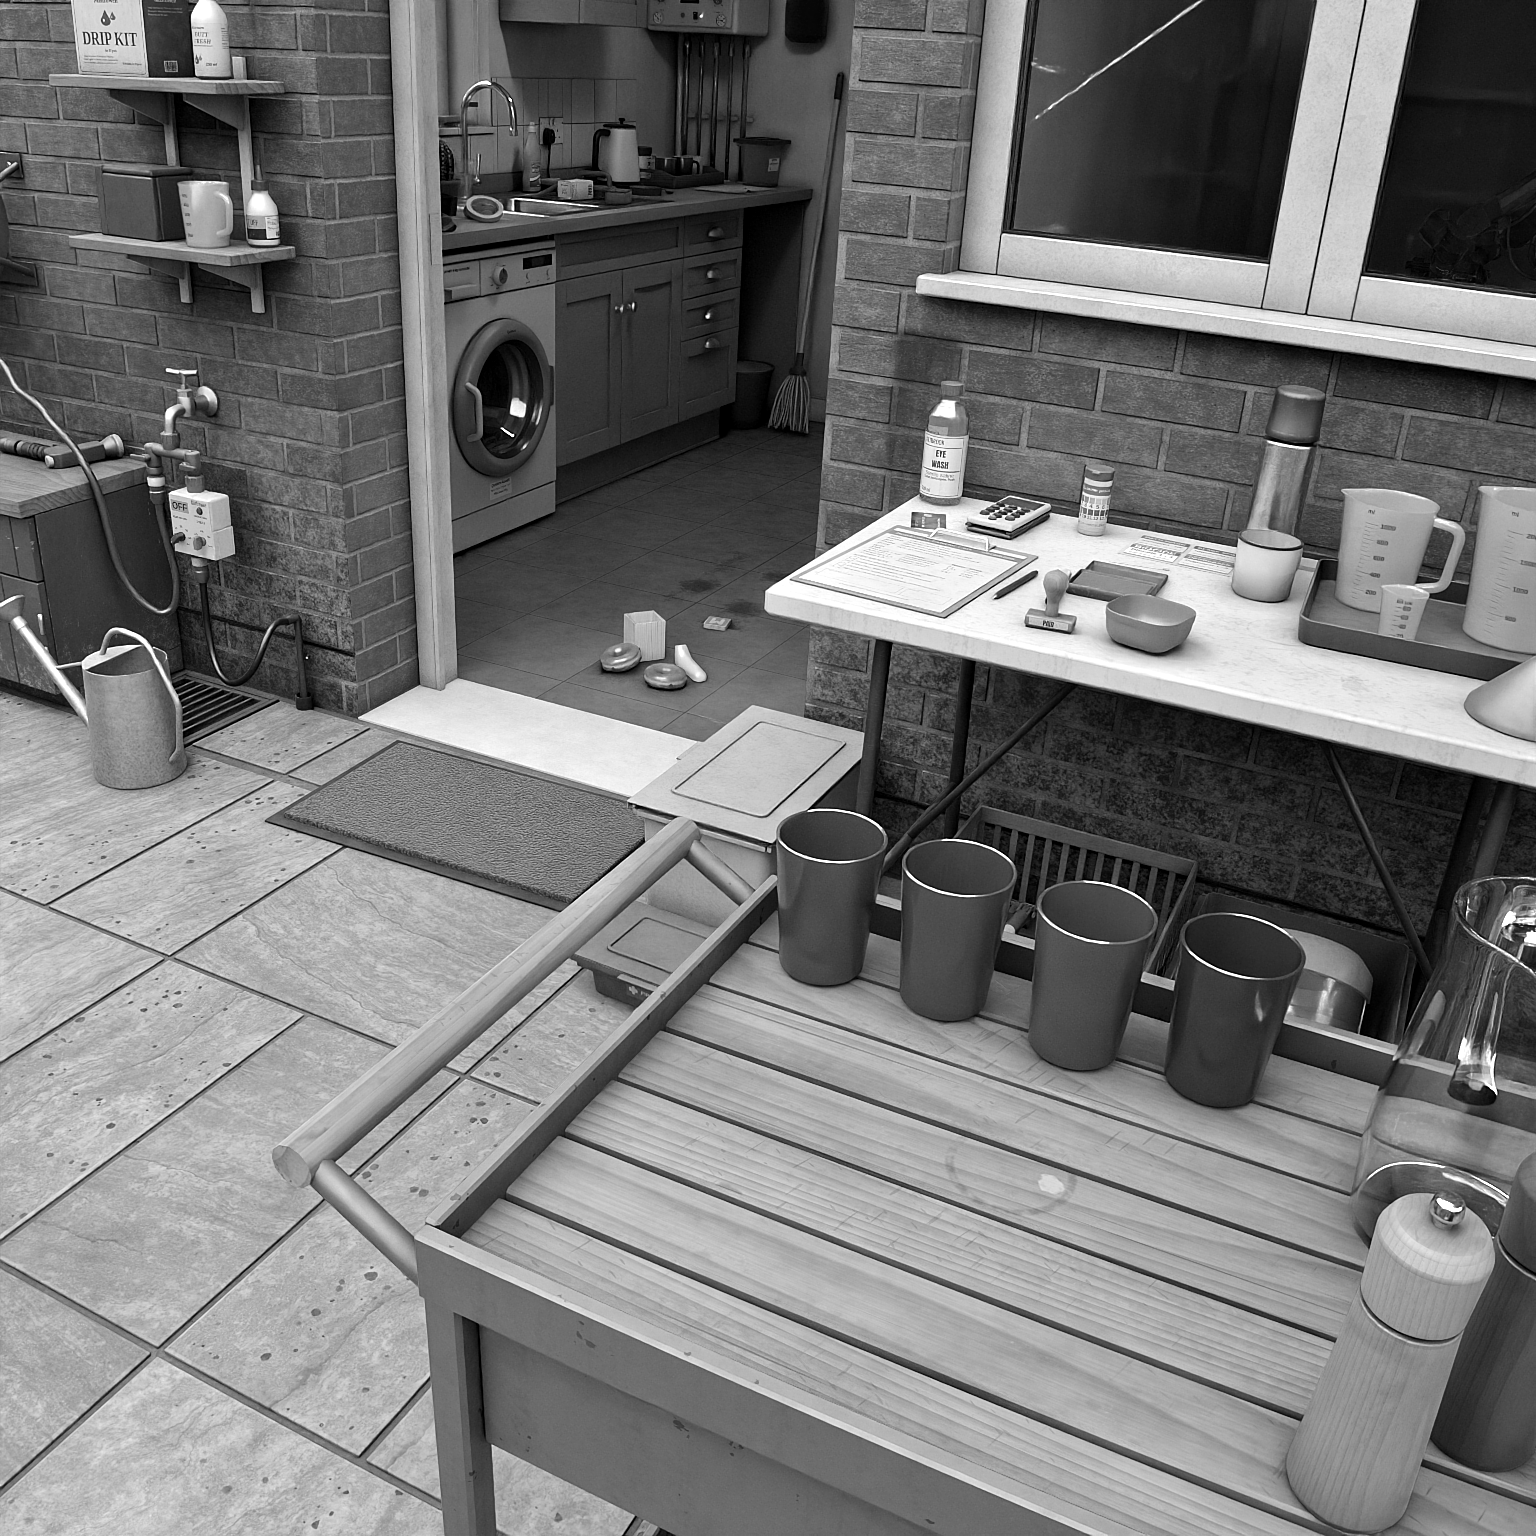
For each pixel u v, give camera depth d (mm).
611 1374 721
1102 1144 881
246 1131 2017
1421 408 2057
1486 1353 657
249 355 2994
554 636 3745
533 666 3561
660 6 5388
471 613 3862
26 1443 1542
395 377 3081
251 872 2635
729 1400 688
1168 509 2276
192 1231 1842
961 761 2489
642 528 4609
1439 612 1991
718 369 5462
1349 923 2399
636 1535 1496
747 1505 737
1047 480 2345
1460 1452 677
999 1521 637
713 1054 942
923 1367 726
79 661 3156
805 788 2445
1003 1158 867
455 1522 847
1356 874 2363
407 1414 1614
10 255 3202
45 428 3362
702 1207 816
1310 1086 942
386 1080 834
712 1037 957
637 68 5509
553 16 4629
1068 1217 824
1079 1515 622
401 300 3029
